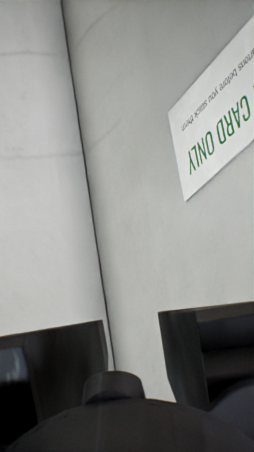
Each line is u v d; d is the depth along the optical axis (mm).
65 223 1087
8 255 1040
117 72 1053
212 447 133
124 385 146
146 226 976
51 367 186
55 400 186
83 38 1149
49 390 182
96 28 1112
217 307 170
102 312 1060
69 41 1194
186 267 893
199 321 164
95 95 1110
